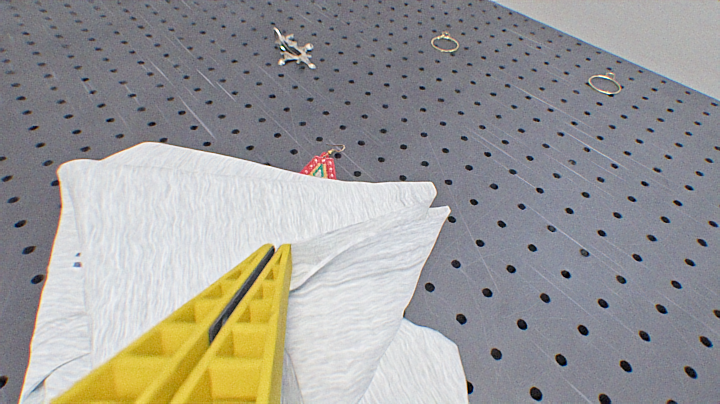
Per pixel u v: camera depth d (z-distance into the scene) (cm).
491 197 25.4
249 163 25.3
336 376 14.3
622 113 32.9
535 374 18.0
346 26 41.0
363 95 32.5
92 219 18.4
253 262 13.4
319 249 16.4
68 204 21.4
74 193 18.9
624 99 34.4
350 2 45.3
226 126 28.8
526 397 17.3
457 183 26.1
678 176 27.9
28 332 17.9
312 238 16.0
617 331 19.6
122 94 30.7
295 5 43.9
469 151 28.4
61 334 16.7
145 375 7.6
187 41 37.0
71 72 32.4
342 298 16.5
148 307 17.3
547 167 27.7
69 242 19.9
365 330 15.9
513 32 42.3
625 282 21.6
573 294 20.9
